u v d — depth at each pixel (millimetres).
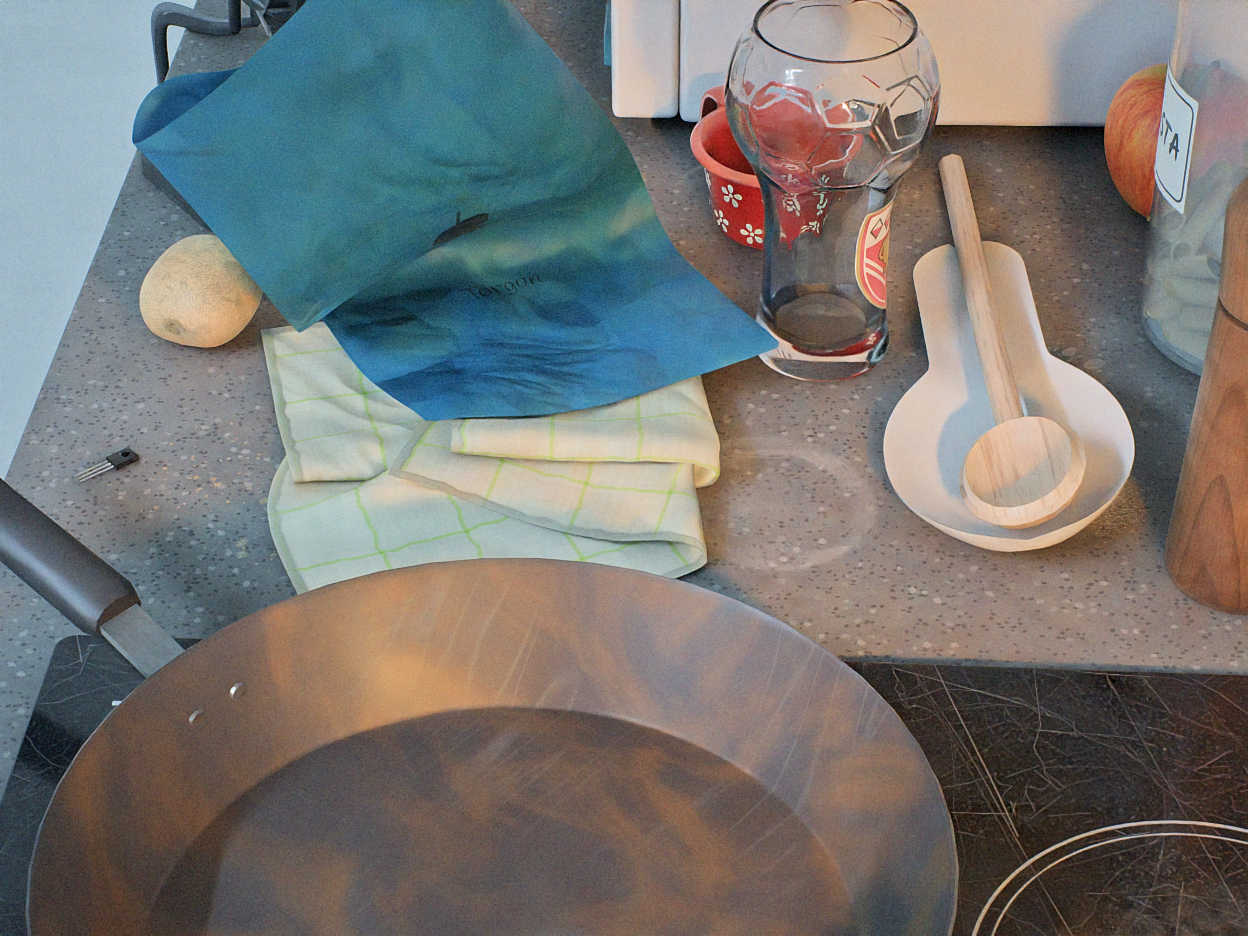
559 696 935
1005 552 1020
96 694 950
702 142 1179
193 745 890
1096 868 879
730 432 1082
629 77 1241
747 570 1012
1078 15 1213
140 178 1243
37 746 929
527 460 1048
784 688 899
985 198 1224
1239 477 956
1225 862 881
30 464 1068
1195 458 970
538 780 907
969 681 953
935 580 1007
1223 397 945
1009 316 1128
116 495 1052
